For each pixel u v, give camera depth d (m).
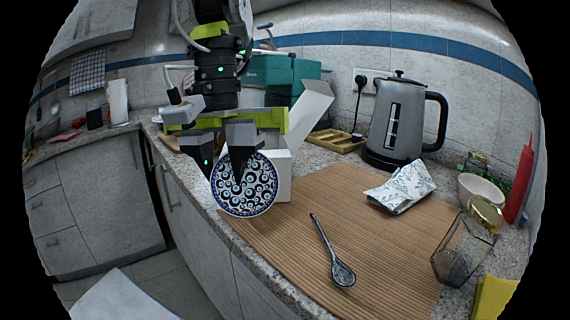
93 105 0.988
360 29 0.648
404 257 0.238
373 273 0.219
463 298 0.155
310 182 0.424
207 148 0.300
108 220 0.928
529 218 0.236
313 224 0.307
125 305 0.147
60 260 0.644
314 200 0.366
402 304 0.173
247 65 0.321
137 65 1.228
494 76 0.349
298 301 0.193
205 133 0.293
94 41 0.780
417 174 0.388
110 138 0.847
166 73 0.181
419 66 0.541
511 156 0.360
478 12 0.289
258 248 0.259
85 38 0.654
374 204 0.356
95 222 0.865
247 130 0.256
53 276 0.557
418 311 0.159
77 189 0.753
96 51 0.906
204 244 0.572
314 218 0.309
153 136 0.693
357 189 0.403
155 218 1.152
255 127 0.259
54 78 0.702
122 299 0.152
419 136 0.463
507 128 0.357
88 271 0.880
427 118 0.573
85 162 0.767
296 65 0.623
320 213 0.332
